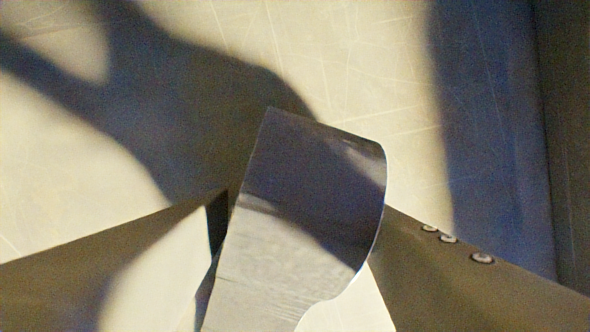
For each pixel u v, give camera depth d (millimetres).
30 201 109
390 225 70
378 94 114
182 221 64
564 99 109
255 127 112
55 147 108
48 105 106
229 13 107
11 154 107
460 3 113
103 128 108
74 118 107
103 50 105
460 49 115
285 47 110
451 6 113
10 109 105
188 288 66
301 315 111
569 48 104
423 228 65
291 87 112
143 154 110
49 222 111
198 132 111
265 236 72
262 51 109
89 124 108
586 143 105
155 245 51
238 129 112
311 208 72
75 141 108
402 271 60
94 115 108
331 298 88
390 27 112
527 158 122
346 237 73
